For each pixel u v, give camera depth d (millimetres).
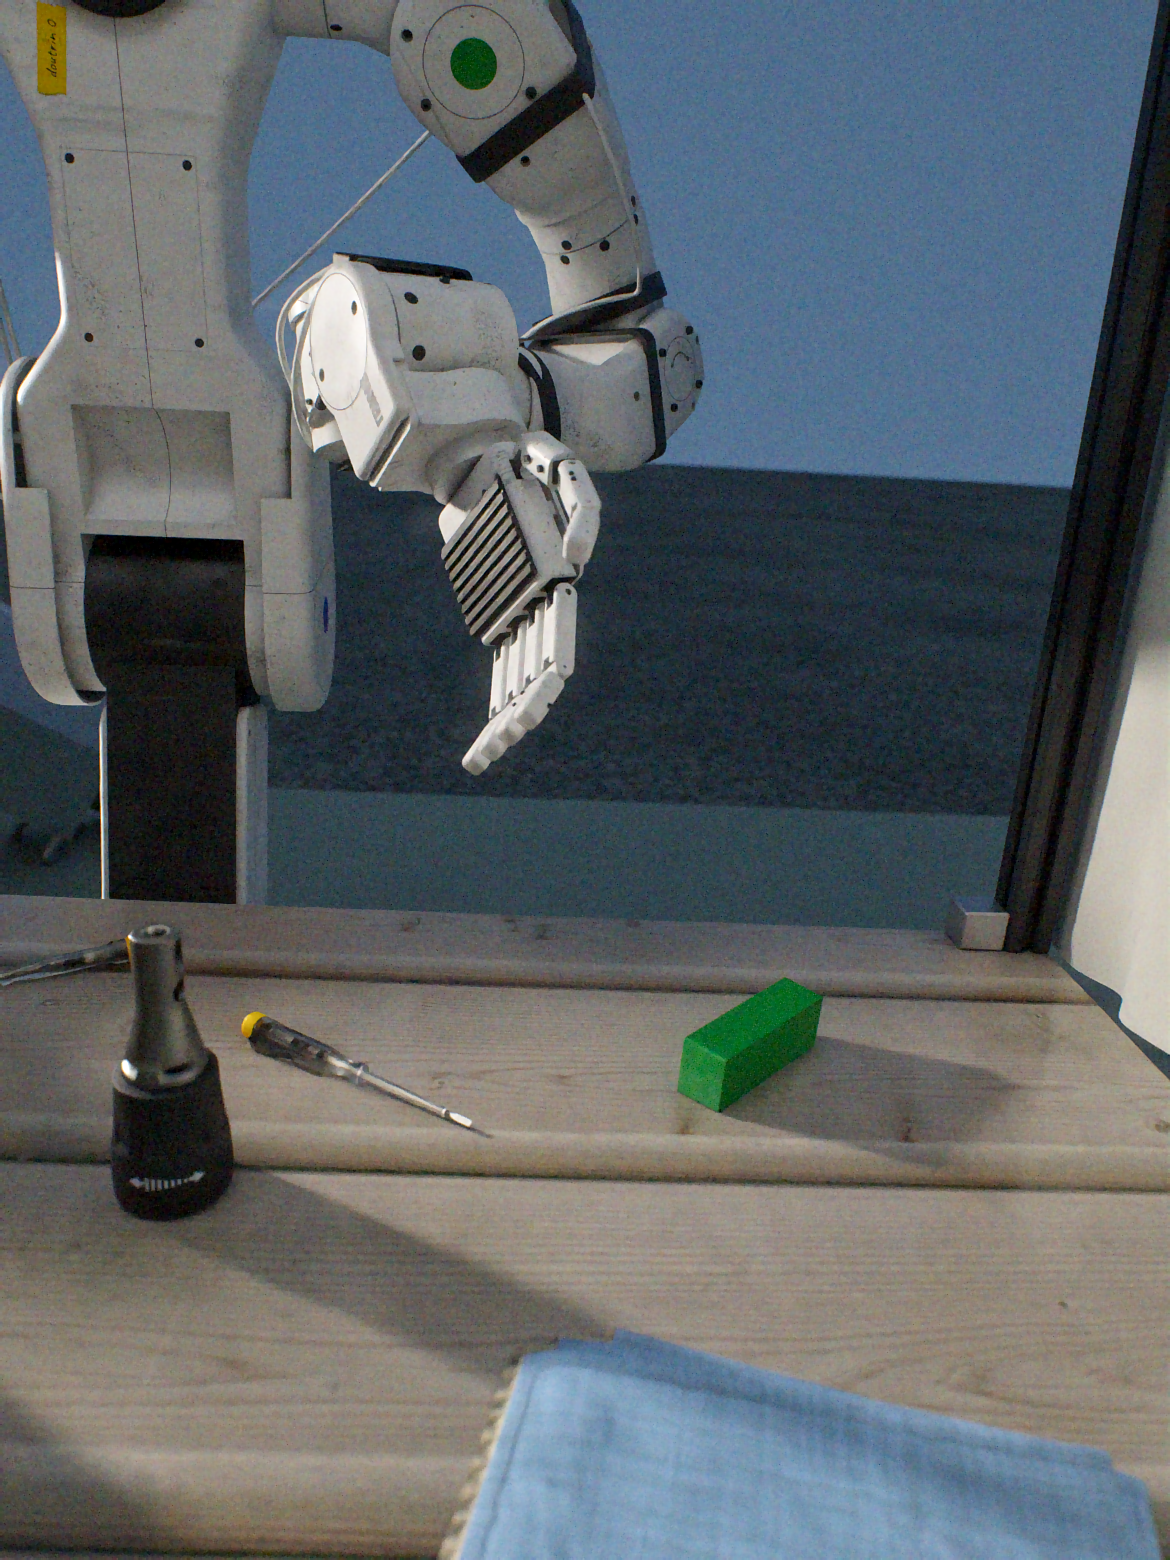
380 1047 549
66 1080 508
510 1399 349
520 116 699
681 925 704
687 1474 316
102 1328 372
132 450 781
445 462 574
